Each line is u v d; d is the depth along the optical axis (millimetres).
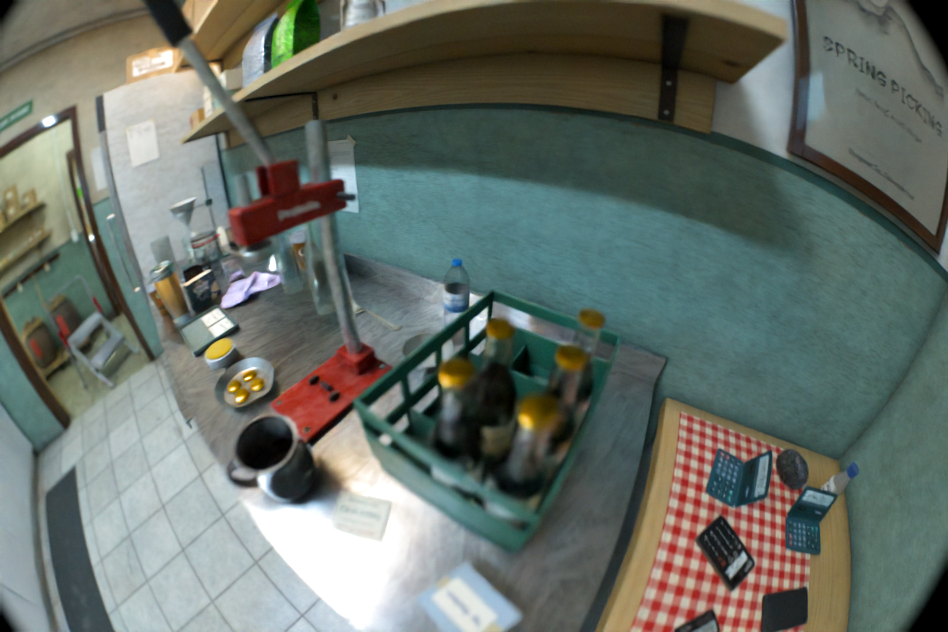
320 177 364
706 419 478
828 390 302
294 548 289
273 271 932
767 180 279
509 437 374
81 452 881
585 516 338
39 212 967
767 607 154
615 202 444
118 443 1063
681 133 330
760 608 162
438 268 729
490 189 558
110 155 653
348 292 476
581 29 235
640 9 149
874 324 204
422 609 246
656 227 423
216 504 988
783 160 247
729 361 432
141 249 960
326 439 438
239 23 551
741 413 448
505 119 472
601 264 509
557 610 239
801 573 167
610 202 449
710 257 389
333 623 689
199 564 726
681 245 411
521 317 642
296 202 335
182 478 1042
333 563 282
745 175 299
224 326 666
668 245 424
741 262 358
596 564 281
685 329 465
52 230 1194
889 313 173
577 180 462
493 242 613
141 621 360
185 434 1263
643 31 195
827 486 239
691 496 356
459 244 662
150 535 729
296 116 725
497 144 505
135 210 872
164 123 832
